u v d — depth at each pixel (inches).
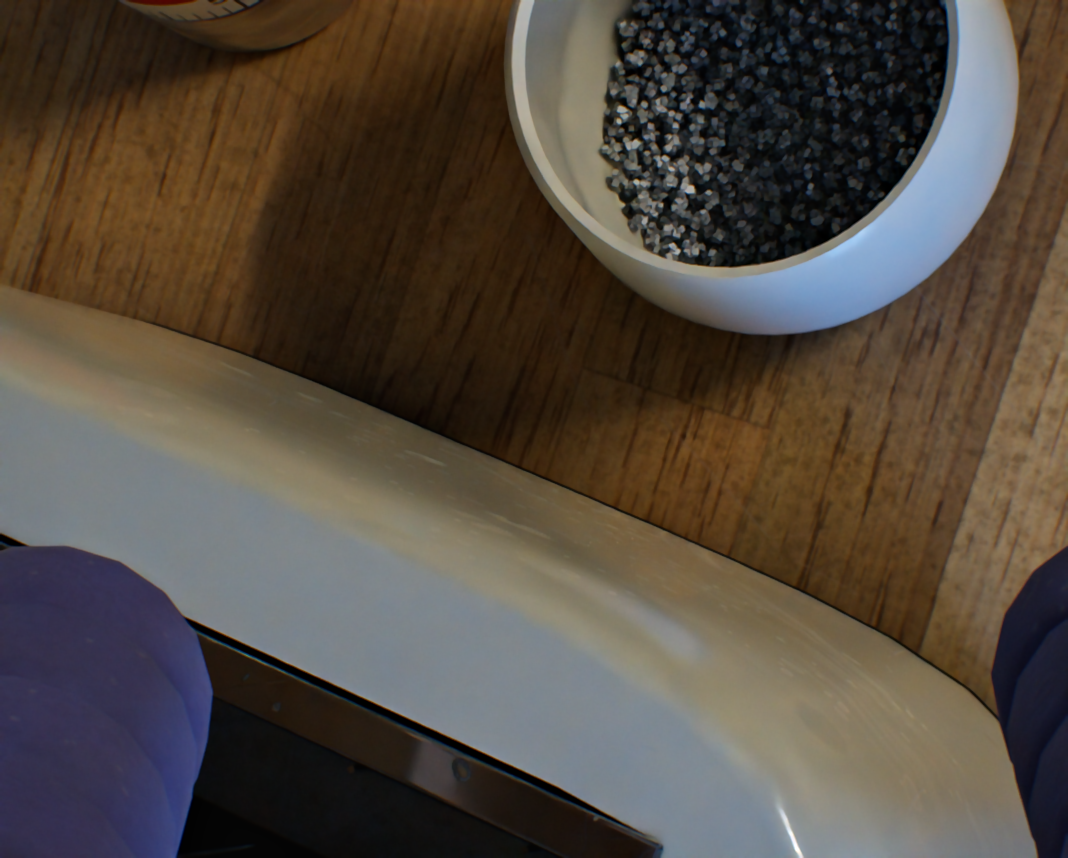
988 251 24.23
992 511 24.05
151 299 26.10
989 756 21.27
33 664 4.80
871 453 24.34
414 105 25.62
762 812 16.78
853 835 17.09
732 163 23.94
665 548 21.87
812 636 20.43
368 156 25.69
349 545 17.54
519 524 19.00
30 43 26.60
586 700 17.08
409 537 17.60
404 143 25.61
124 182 26.26
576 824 16.99
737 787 16.82
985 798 20.27
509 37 22.30
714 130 24.63
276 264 25.82
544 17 22.77
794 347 24.58
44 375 18.32
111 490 17.95
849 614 24.27
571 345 25.07
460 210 25.43
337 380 25.59
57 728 4.65
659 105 24.18
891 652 22.47
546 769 17.10
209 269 25.98
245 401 19.81
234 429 18.46
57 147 26.45
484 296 25.31
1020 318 24.12
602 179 24.23
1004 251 24.20
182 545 17.80
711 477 24.67
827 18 24.46
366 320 25.57
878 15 23.77
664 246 24.20
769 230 23.88
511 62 22.25
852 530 24.33
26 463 18.11
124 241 26.21
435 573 17.40
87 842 4.48
